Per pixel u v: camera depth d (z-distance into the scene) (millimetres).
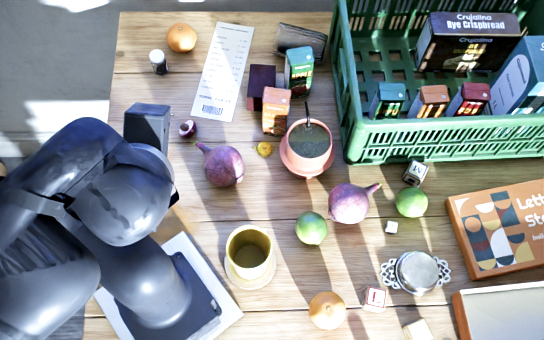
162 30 1119
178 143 1012
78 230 634
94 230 479
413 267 909
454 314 905
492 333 892
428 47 1017
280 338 874
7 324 435
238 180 944
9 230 437
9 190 439
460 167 1021
